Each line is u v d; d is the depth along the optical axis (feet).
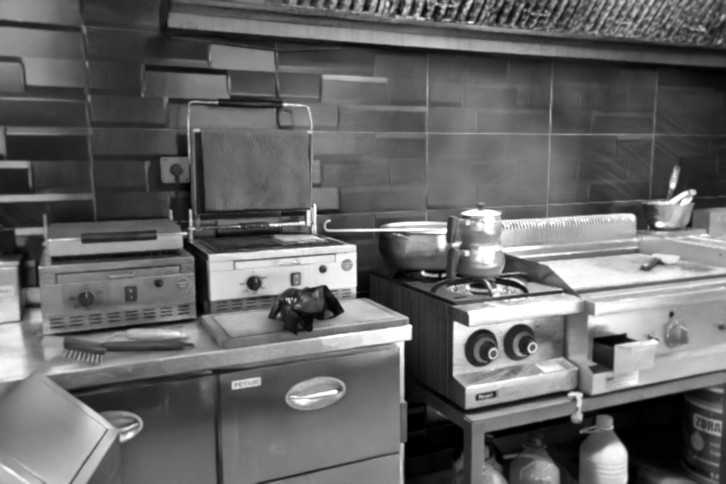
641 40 8.698
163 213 6.891
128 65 6.594
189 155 6.618
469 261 6.275
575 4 7.889
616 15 8.243
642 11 8.351
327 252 6.191
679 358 6.569
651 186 9.851
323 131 7.551
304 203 7.051
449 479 7.735
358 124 7.720
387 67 7.792
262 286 5.958
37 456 3.505
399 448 5.698
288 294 5.444
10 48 6.156
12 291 5.775
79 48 6.391
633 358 5.988
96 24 6.432
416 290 6.441
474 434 5.616
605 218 8.557
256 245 6.151
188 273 5.664
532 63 8.669
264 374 5.089
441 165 8.267
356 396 5.458
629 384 6.303
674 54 9.243
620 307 6.125
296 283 6.062
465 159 8.411
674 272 7.323
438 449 8.762
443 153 8.250
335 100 7.565
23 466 3.366
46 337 4.937
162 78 6.735
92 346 4.597
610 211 9.561
